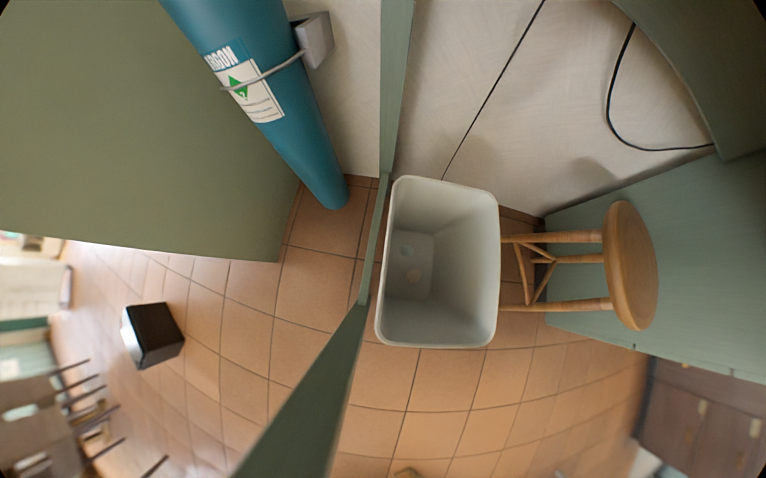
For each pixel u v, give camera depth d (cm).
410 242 56.5
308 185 42.7
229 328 52.1
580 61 10.0
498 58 15.8
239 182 34.1
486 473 37.0
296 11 12.4
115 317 45.7
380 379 50.3
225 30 6.6
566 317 37.7
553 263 44.3
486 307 24.0
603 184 28.8
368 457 41.6
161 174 15.2
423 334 24.4
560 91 15.8
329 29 15.2
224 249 32.9
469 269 31.8
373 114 34.7
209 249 28.3
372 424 45.8
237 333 51.9
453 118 31.2
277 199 52.6
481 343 20.7
